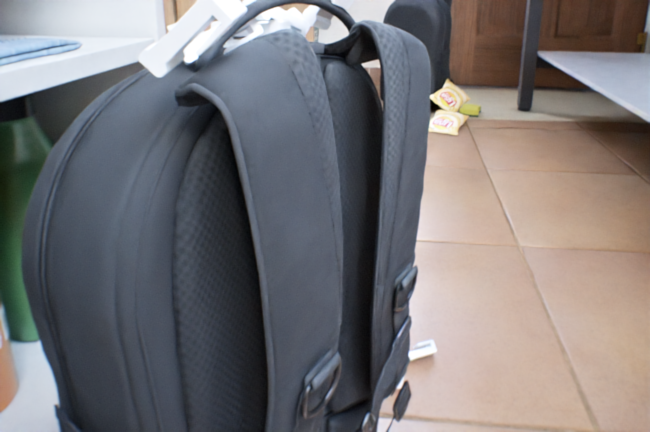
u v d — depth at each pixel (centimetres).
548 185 120.2
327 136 25.1
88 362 25.0
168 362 25.0
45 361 48.8
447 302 75.8
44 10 54.2
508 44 225.0
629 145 150.7
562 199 112.5
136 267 22.6
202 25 19.4
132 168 22.8
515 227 99.3
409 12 183.8
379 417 55.9
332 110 33.1
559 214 105.1
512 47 225.2
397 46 31.8
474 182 121.4
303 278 24.6
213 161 24.1
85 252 22.9
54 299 25.4
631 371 62.7
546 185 120.2
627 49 221.1
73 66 40.9
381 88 196.6
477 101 201.9
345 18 33.8
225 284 26.0
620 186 120.0
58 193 25.3
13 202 47.0
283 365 25.0
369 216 39.3
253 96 20.7
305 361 26.6
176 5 62.7
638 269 85.2
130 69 55.3
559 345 67.4
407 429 54.2
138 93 26.2
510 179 123.6
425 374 61.8
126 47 48.6
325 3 31.5
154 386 24.5
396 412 46.0
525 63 182.0
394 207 33.3
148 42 52.8
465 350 65.9
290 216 23.1
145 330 23.4
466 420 55.6
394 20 188.2
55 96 57.0
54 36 54.6
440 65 184.1
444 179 123.1
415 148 34.6
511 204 109.6
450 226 99.4
